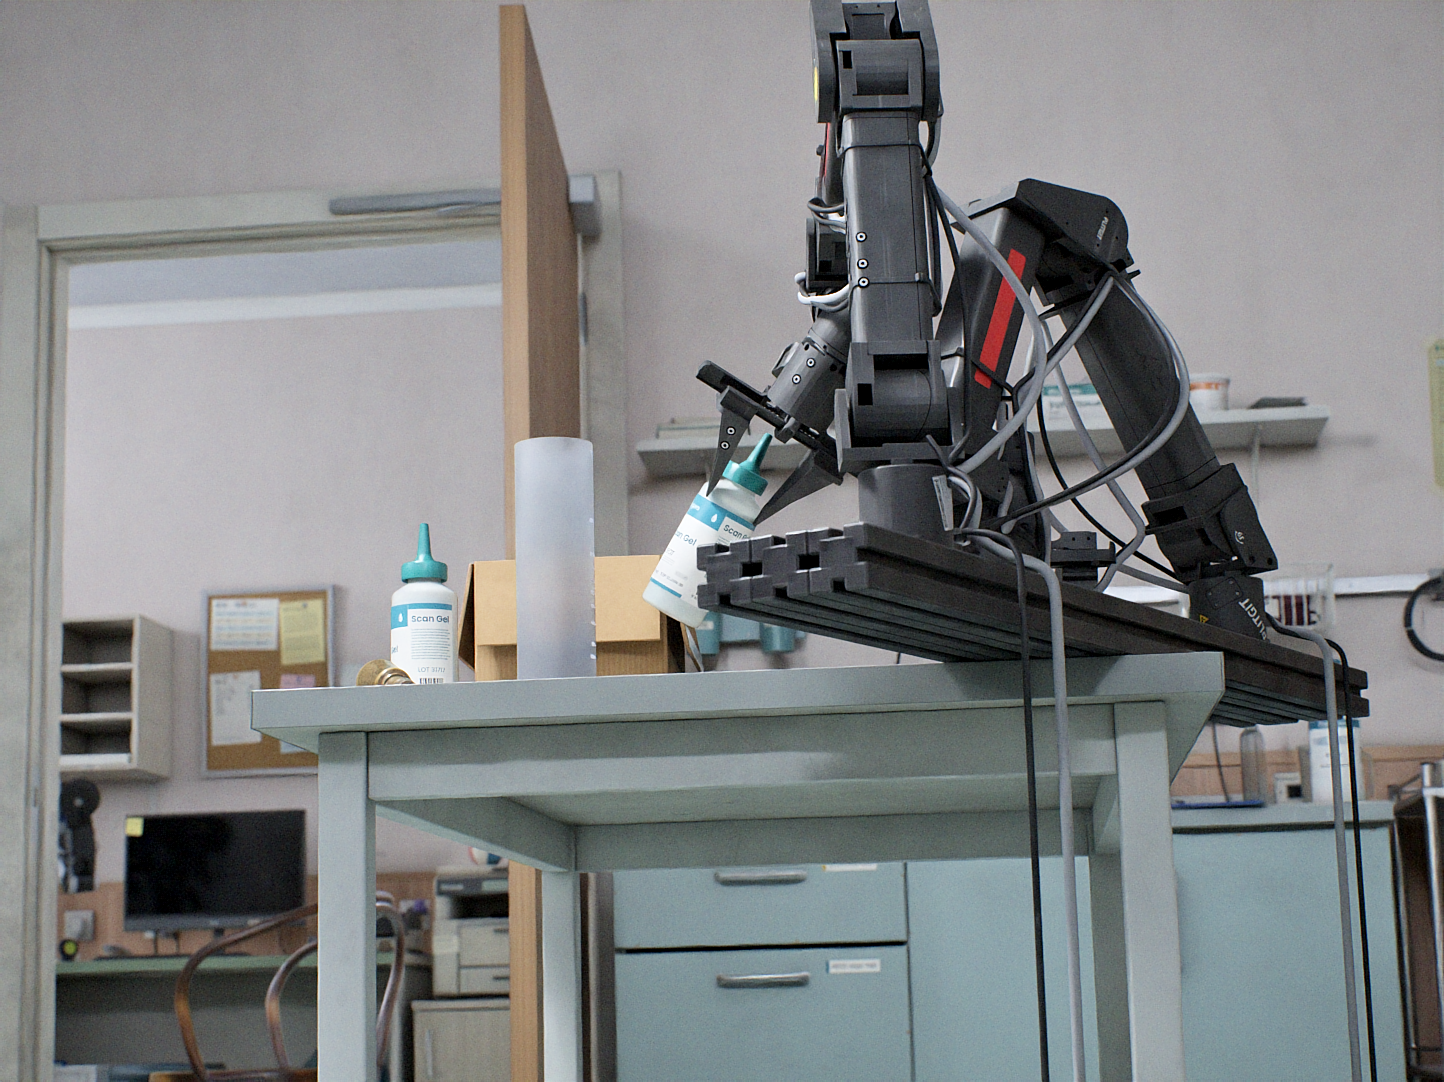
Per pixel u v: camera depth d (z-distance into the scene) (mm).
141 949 7849
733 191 5291
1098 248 2161
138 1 5513
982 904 4477
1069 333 2122
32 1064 5174
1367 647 4987
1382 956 4387
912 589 1633
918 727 1949
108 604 8060
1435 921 4407
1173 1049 1881
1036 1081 4414
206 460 8106
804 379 2155
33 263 5419
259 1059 7623
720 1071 4477
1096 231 2163
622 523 5180
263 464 8083
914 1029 4452
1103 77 5246
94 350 8212
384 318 8123
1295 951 4404
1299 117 5186
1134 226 5184
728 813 2805
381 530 8003
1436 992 4853
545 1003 2871
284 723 1957
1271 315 5122
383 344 8108
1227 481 2213
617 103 5352
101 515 8113
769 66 5329
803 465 2202
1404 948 4806
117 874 7906
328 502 8038
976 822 2859
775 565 1622
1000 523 2054
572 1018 2865
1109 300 2181
